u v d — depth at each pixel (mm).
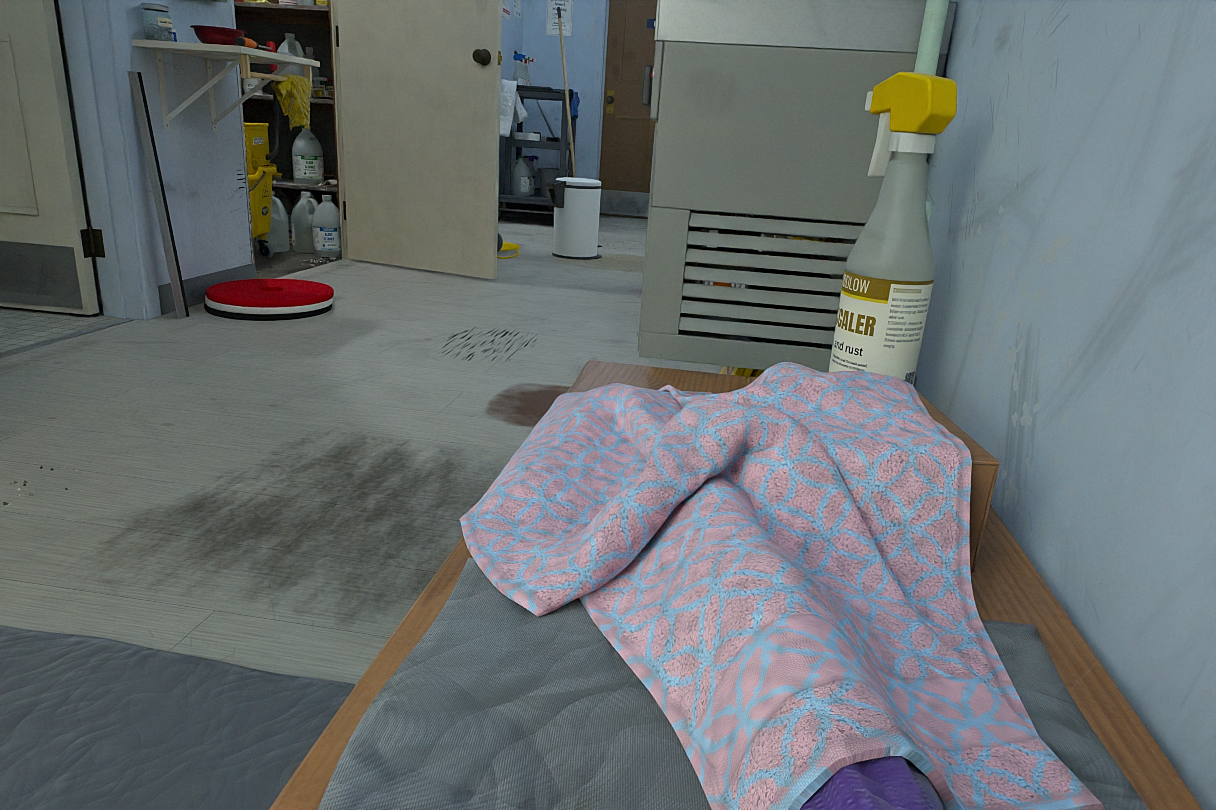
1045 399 521
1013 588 457
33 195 2519
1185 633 348
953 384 724
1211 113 373
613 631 379
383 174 3807
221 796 833
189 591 1190
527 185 6320
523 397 2149
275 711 950
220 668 1016
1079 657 397
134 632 1091
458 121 3578
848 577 417
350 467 1647
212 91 2872
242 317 2742
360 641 1102
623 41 6601
